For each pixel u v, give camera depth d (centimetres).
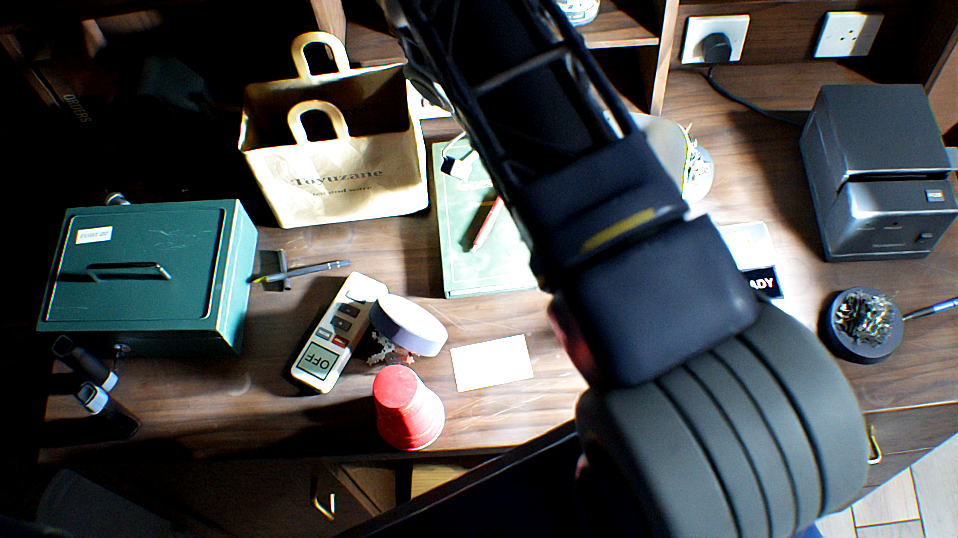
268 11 112.4
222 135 120.4
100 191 117.9
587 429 41.5
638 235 39.9
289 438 98.3
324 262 108.9
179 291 98.8
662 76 107.5
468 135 48.4
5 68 119.7
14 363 196.2
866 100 98.4
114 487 113.3
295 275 106.8
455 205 108.6
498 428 96.8
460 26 46.9
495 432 96.6
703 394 37.2
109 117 114.3
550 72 45.0
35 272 174.6
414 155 100.0
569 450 57.3
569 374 99.0
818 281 101.6
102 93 112.3
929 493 163.1
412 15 46.8
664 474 35.5
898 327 95.3
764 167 110.0
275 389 101.3
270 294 107.5
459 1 46.3
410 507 60.3
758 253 100.8
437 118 118.2
